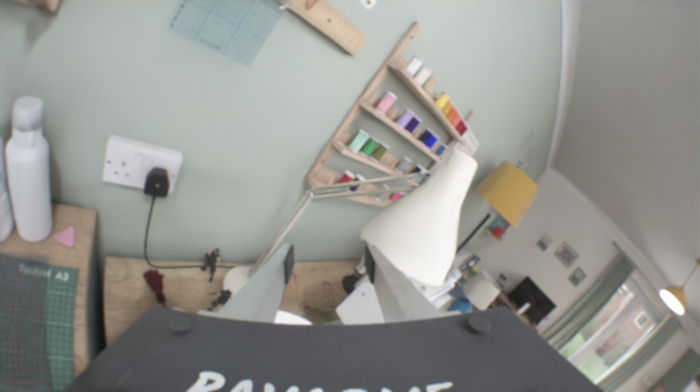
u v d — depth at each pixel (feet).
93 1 0.504
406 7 1.457
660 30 1.125
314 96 1.609
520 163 5.751
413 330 0.179
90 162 0.941
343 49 1.449
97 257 1.265
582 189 8.726
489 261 11.853
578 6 2.192
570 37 2.935
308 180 2.008
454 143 3.091
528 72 3.048
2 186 0.379
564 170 9.069
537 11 2.181
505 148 4.452
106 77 0.775
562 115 5.620
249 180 1.759
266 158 1.724
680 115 1.632
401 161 2.498
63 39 0.499
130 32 0.729
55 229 0.742
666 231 3.781
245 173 1.700
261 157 1.693
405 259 0.761
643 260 6.285
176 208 1.519
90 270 0.929
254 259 2.384
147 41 0.814
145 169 1.147
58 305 0.540
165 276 1.534
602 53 2.572
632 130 3.218
